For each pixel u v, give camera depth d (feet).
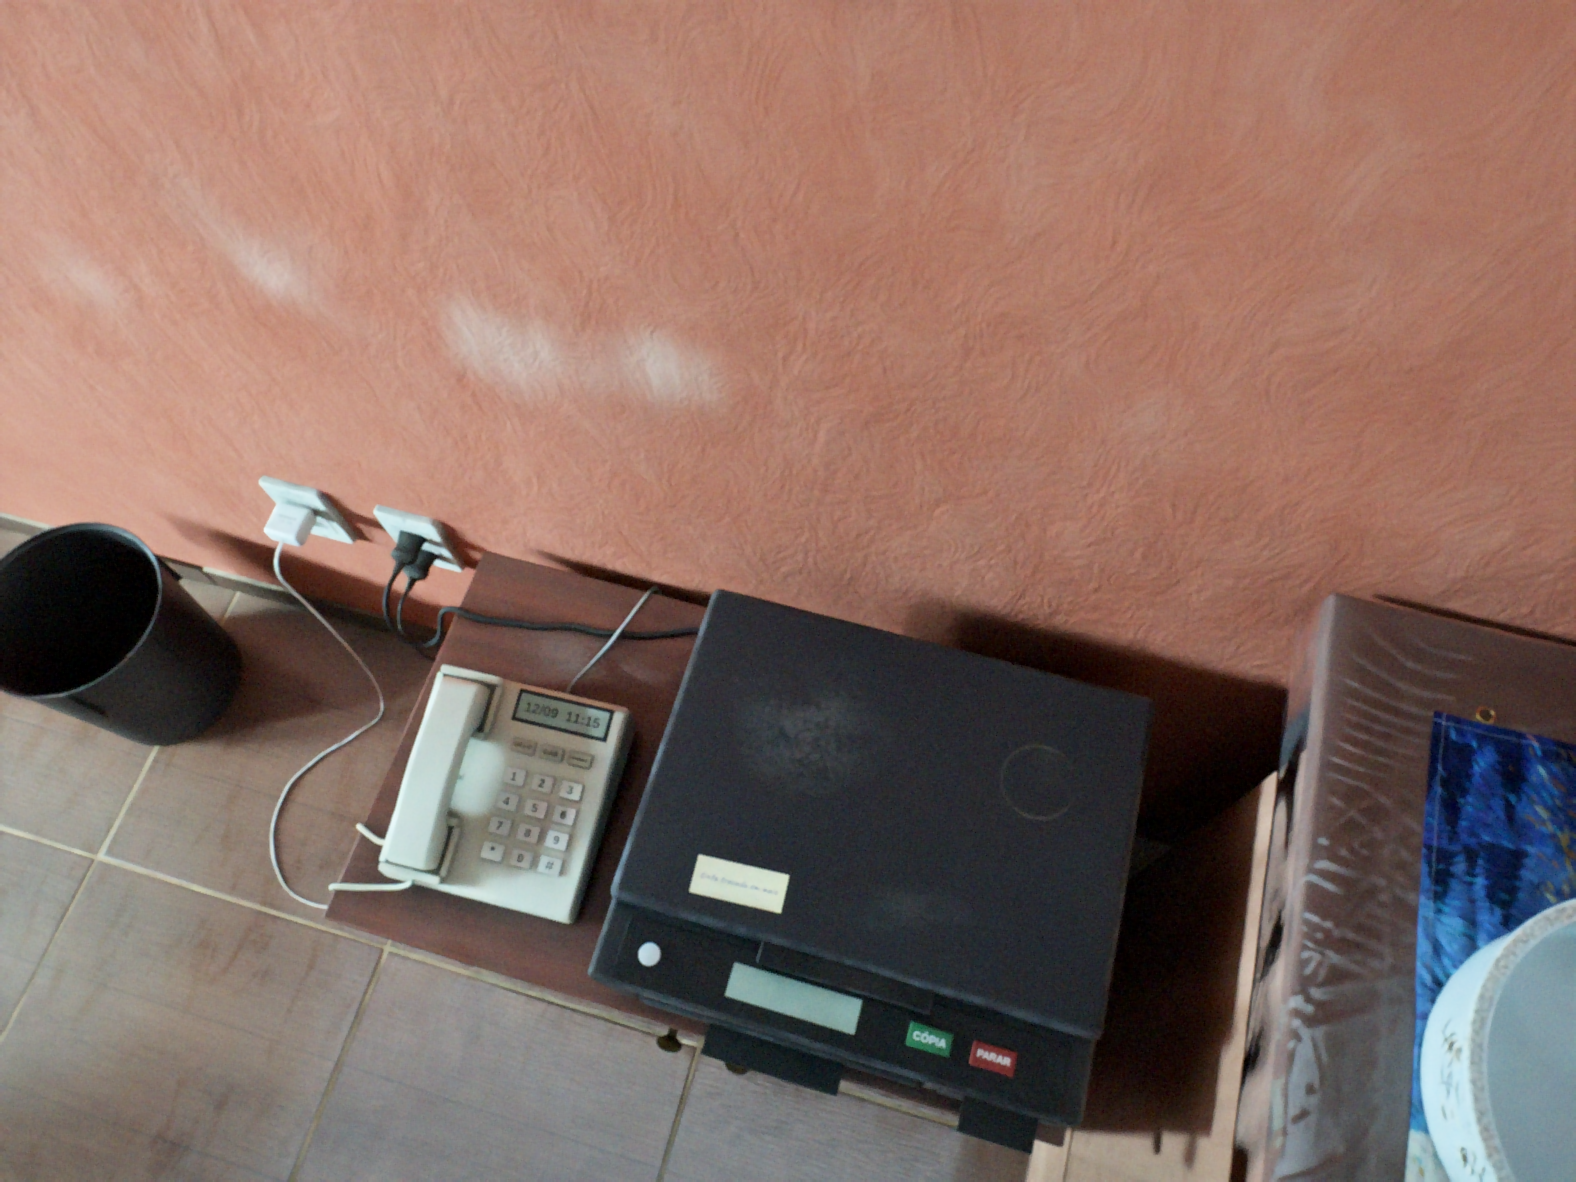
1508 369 2.010
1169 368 2.259
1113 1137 3.800
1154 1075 3.509
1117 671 3.610
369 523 4.317
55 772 5.288
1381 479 2.382
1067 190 1.929
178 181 2.647
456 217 2.472
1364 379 2.133
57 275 3.233
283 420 3.690
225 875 5.076
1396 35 1.533
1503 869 2.474
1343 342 2.064
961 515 3.008
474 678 3.578
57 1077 4.742
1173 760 4.166
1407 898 2.455
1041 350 2.320
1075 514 2.844
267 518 4.597
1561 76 1.519
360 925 3.500
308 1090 4.702
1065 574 3.136
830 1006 2.951
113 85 2.398
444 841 3.464
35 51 2.370
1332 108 1.655
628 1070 4.710
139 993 4.874
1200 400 2.319
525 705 3.582
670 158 2.127
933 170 1.973
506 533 4.019
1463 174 1.691
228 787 5.242
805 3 1.747
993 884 3.006
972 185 1.978
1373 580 2.732
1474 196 1.719
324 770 5.266
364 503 4.146
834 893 3.005
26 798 5.239
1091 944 2.938
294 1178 4.572
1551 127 1.587
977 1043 2.899
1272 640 3.140
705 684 3.254
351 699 5.408
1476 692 2.644
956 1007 2.949
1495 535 2.443
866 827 3.075
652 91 1.992
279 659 5.500
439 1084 4.702
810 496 3.148
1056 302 2.181
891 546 3.279
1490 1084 2.254
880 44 1.774
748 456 3.046
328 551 4.753
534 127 2.155
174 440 4.118
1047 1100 2.850
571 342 2.789
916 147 1.938
